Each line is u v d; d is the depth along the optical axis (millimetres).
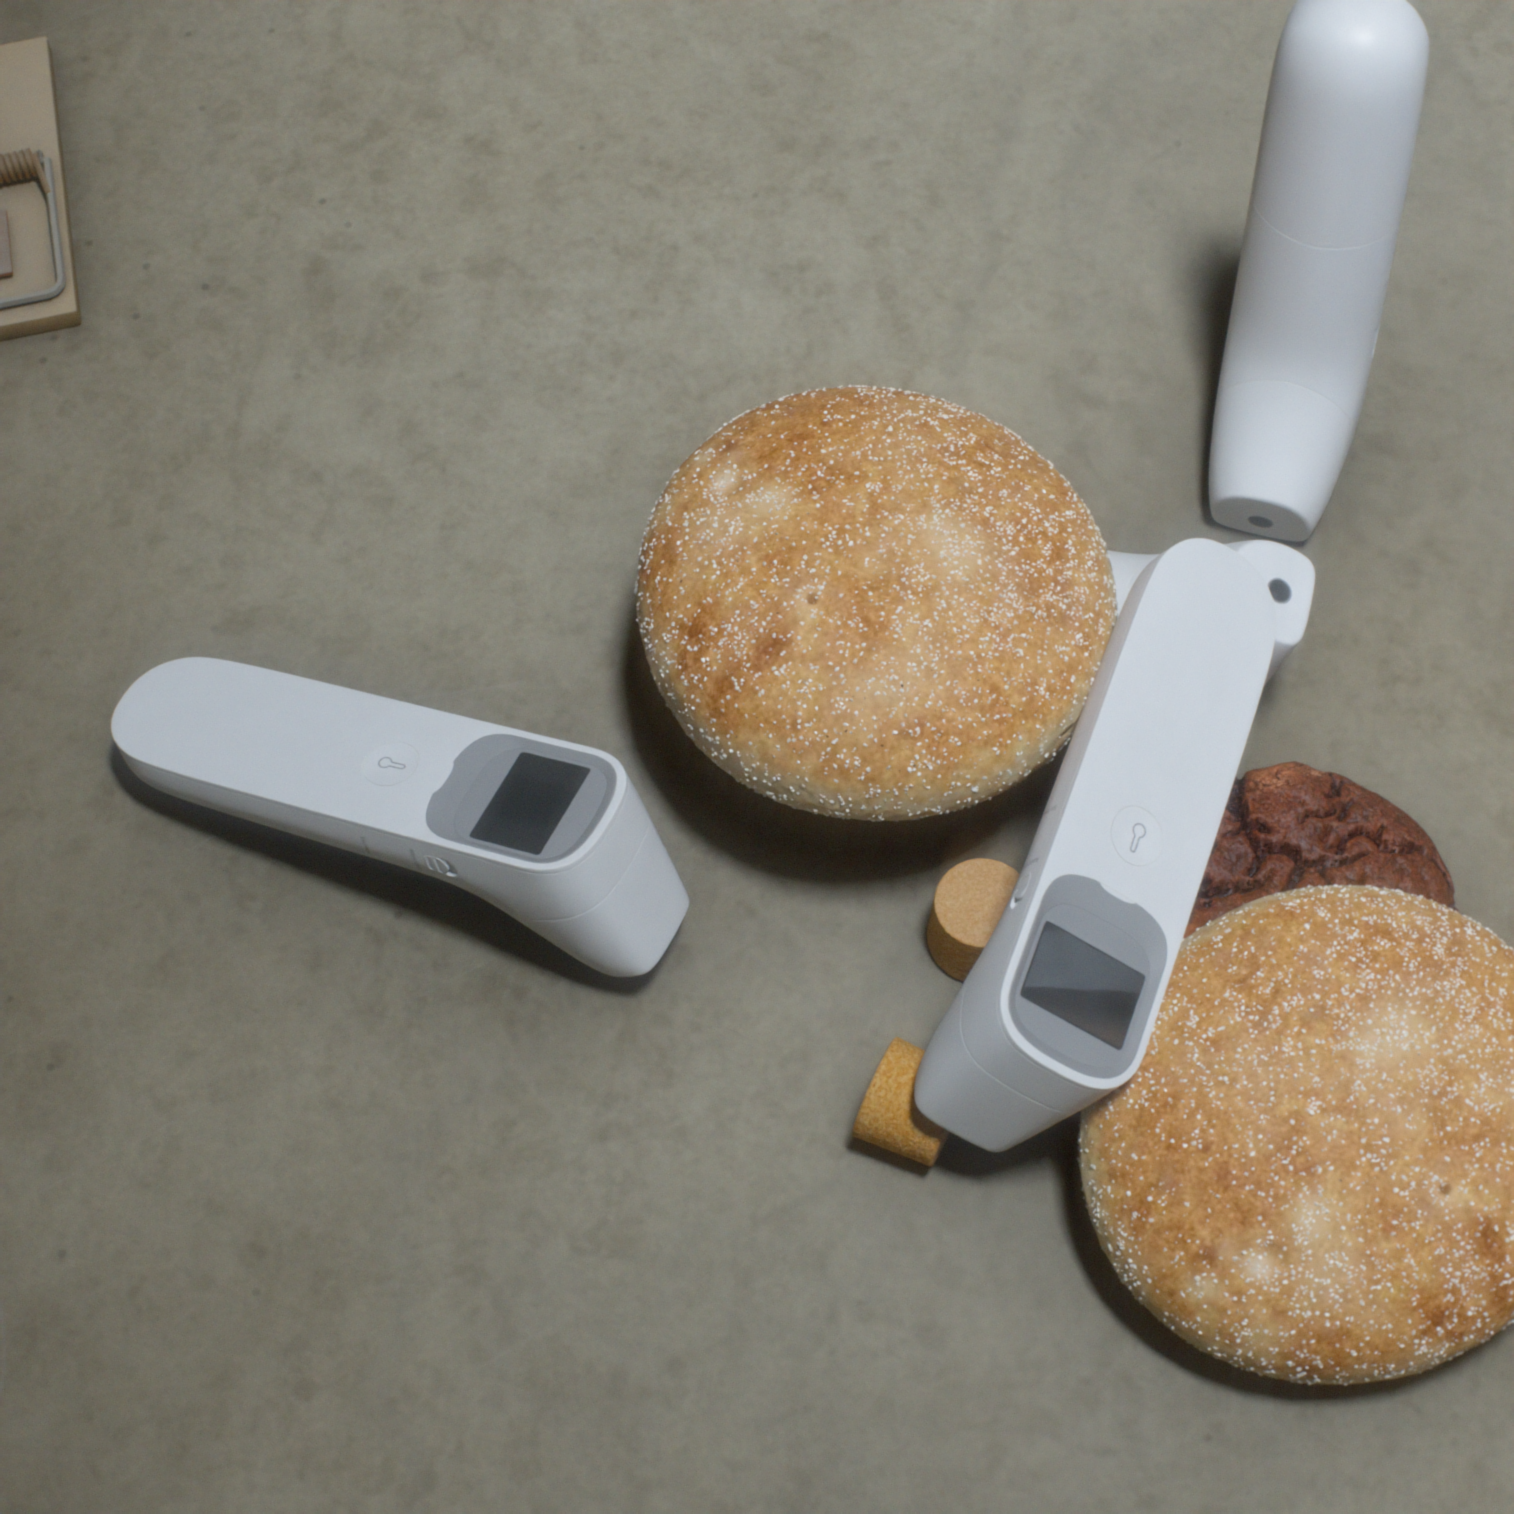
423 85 835
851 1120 694
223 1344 671
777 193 816
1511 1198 636
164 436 783
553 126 828
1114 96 829
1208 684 676
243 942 717
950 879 698
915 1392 664
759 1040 703
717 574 680
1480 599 754
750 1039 703
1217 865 706
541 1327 672
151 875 725
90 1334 673
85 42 846
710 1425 661
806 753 664
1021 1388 664
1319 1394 662
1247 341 737
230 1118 696
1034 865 651
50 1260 681
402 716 706
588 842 671
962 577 673
